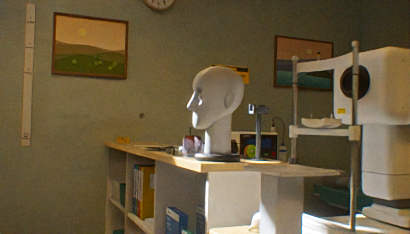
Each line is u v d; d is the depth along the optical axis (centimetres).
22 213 295.2
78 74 309.6
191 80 346.4
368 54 116.1
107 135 319.1
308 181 389.8
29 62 297.0
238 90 155.1
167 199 204.2
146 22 332.4
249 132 304.8
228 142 156.0
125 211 258.4
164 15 338.3
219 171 147.0
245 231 125.0
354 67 102.2
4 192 291.0
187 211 208.1
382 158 117.9
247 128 365.9
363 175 124.3
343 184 356.8
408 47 366.3
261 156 307.1
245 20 367.0
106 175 318.3
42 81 301.9
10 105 293.5
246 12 367.5
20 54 296.5
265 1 375.2
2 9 292.6
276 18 379.4
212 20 354.7
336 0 406.2
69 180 307.8
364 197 305.9
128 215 256.0
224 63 358.4
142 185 239.6
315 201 392.4
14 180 293.6
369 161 122.3
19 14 296.7
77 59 310.4
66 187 306.9
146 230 218.4
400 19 375.3
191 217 208.9
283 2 382.6
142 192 239.1
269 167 109.4
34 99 299.6
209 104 152.3
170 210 195.1
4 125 291.8
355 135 101.1
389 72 109.7
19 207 294.6
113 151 317.8
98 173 316.0
